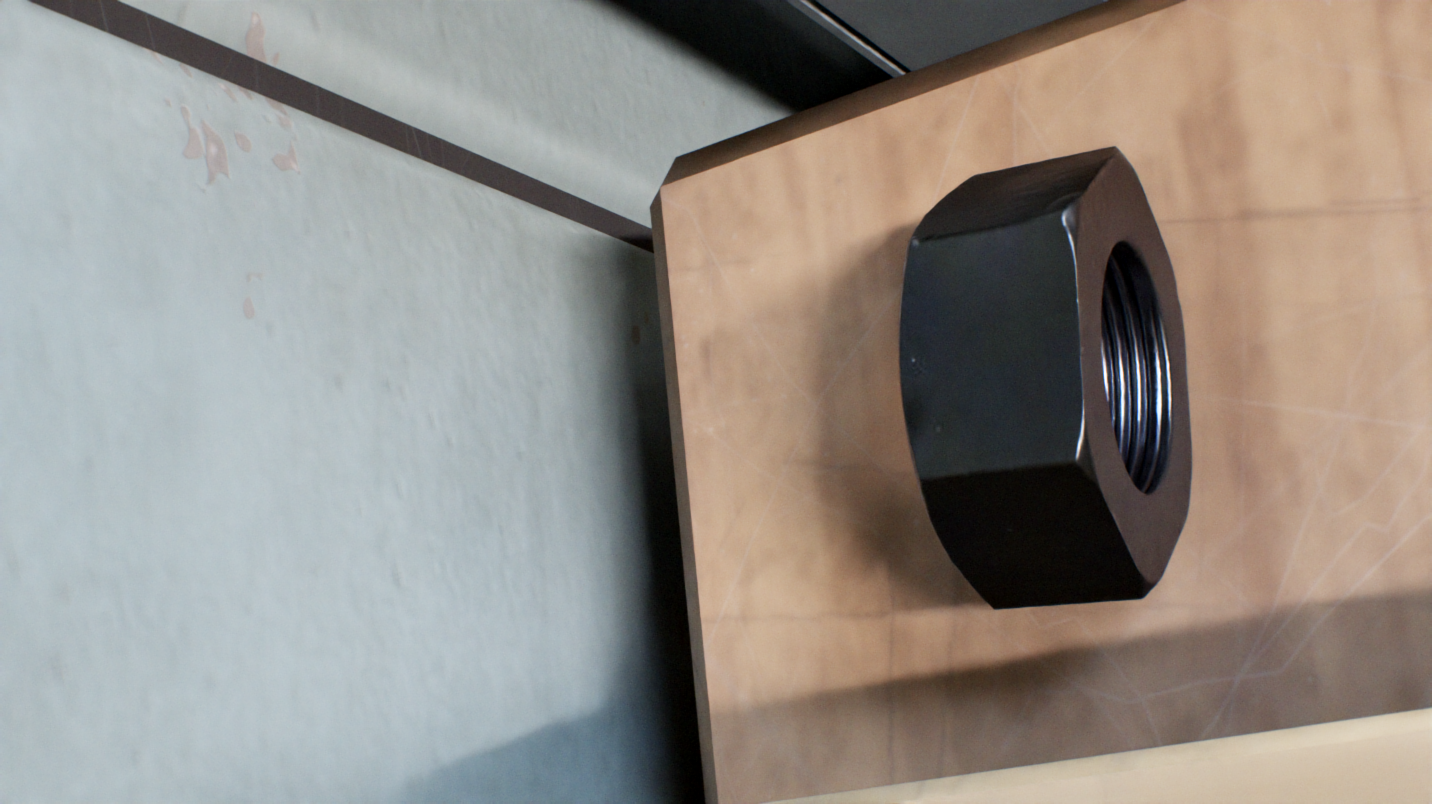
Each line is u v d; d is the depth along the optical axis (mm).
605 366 230
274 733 168
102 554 154
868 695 171
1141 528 142
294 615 173
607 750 215
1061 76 168
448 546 196
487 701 197
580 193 236
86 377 156
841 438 176
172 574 161
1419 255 149
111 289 161
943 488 139
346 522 182
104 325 159
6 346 150
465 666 195
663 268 191
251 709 166
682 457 187
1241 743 99
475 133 216
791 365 180
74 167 159
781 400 180
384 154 200
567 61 236
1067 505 136
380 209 196
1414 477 147
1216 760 99
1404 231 150
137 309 163
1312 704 149
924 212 174
